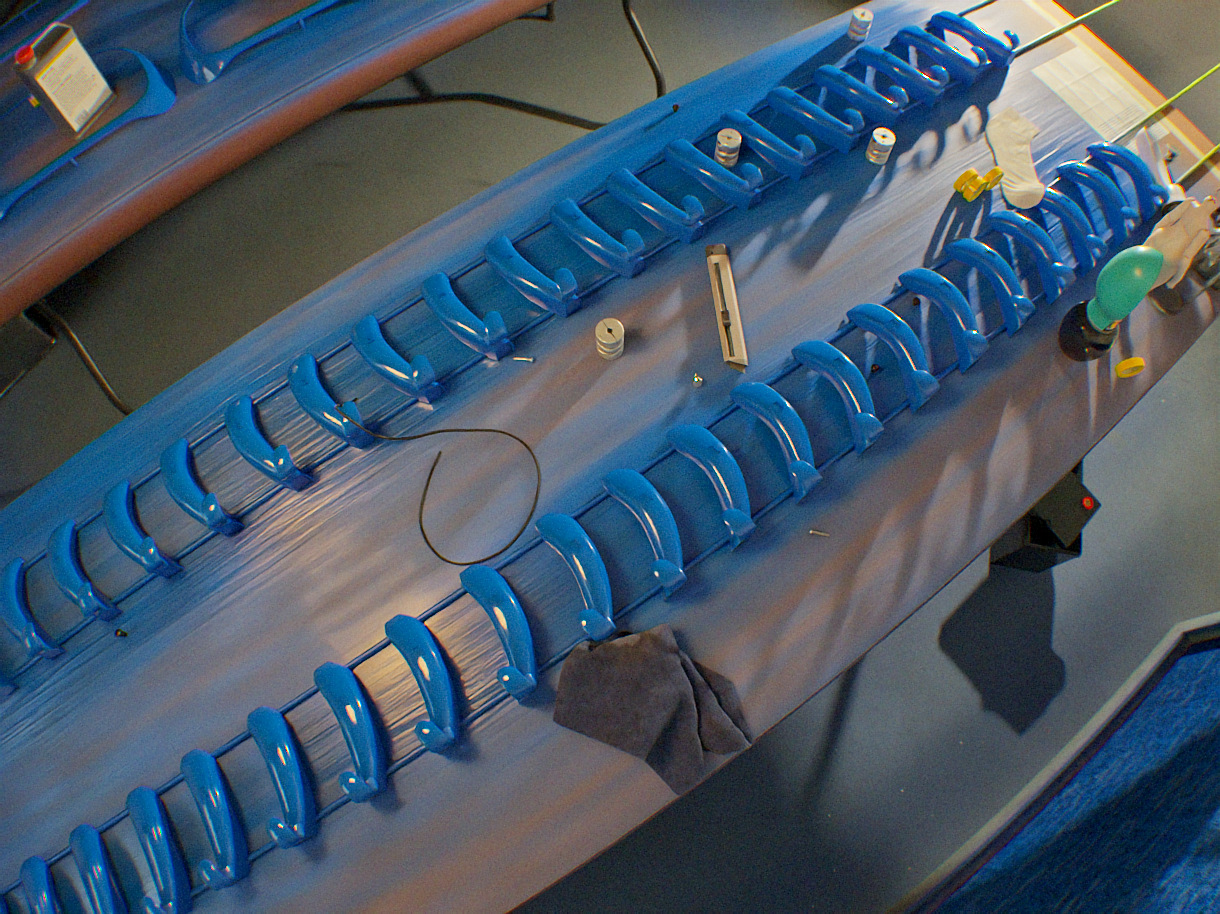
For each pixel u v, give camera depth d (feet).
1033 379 3.192
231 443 3.125
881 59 3.696
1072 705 5.021
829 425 3.124
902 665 5.172
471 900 2.512
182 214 6.615
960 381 3.189
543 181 3.565
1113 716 4.765
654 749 2.645
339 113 6.983
